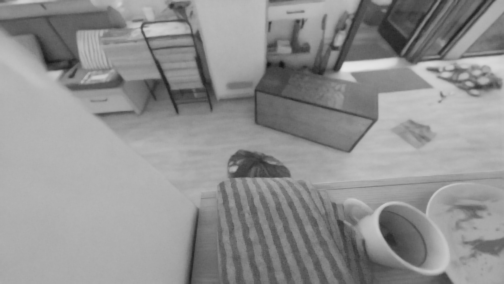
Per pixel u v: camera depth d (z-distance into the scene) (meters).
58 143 0.107
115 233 0.145
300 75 1.436
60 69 1.712
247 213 0.317
